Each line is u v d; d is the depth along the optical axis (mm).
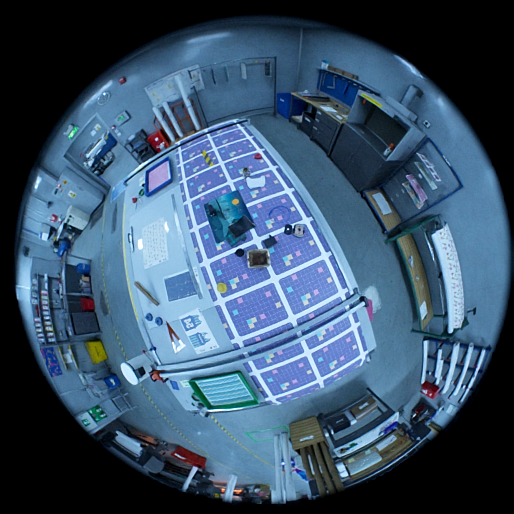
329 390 1492
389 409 720
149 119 1508
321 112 1614
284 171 1117
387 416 626
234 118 2559
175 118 1870
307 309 926
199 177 1155
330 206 2010
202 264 1003
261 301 946
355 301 920
